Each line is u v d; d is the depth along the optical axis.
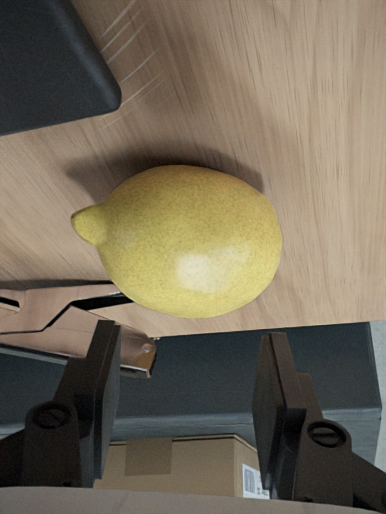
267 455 0.154
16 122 0.239
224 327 0.477
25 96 0.226
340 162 0.283
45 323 0.383
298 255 0.367
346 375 0.497
